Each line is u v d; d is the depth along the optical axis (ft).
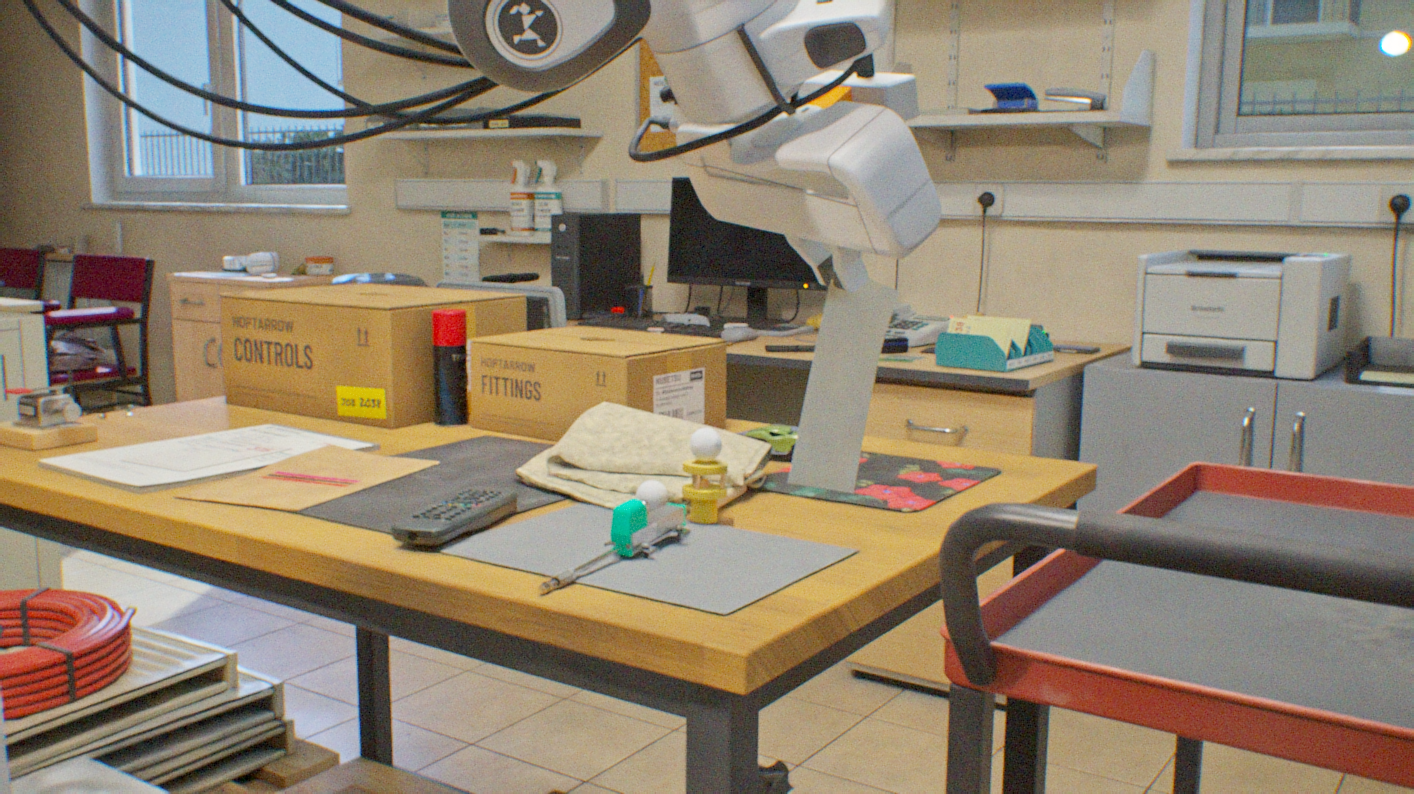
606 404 4.626
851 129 2.361
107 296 16.509
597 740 8.927
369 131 2.530
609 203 13.538
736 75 2.354
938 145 11.170
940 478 4.552
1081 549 2.429
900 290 11.825
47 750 6.507
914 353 10.009
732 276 11.857
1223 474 4.653
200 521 3.940
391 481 4.457
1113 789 8.245
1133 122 9.963
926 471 4.664
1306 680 2.874
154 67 2.402
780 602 3.200
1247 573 2.264
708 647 2.904
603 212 13.476
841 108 2.453
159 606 11.718
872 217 2.359
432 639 3.576
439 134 13.813
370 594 3.522
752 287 12.041
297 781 7.350
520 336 5.518
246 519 3.967
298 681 9.961
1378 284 9.652
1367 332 9.735
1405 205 9.251
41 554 8.690
